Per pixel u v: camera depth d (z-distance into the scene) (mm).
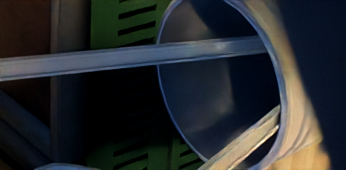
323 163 608
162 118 917
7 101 832
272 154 448
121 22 824
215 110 524
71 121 770
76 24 728
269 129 435
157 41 500
